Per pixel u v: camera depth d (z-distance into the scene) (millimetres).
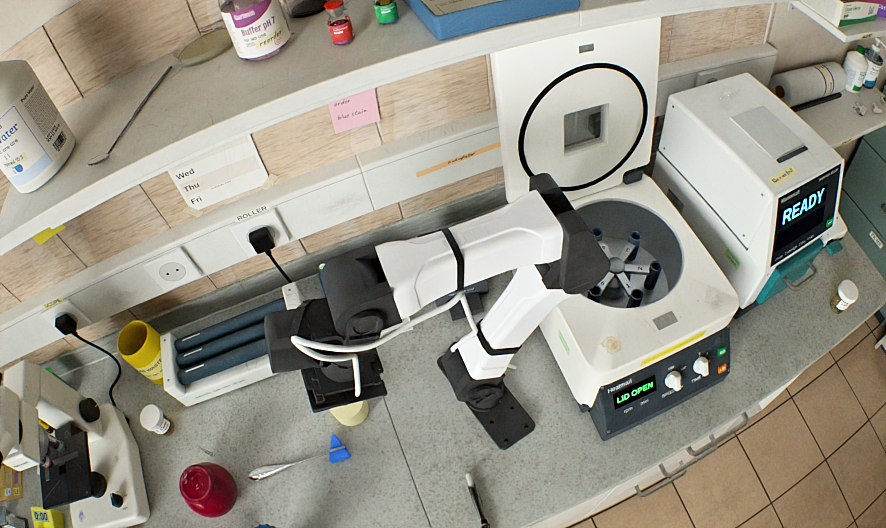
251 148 779
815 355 782
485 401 770
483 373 708
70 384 976
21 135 421
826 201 702
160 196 780
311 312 541
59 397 743
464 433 826
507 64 638
